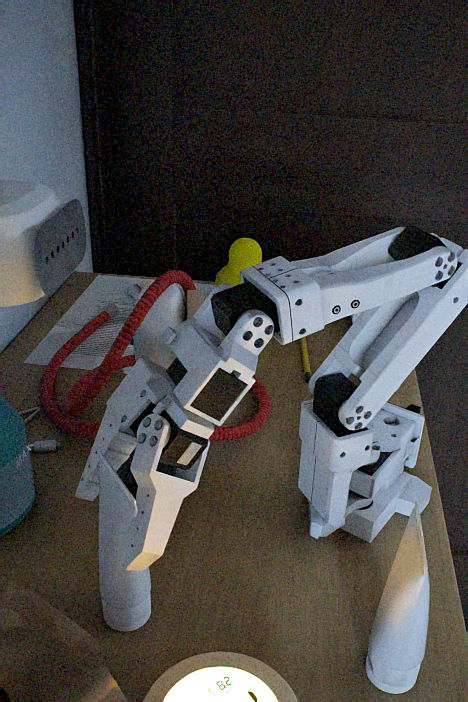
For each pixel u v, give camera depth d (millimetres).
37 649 406
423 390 1232
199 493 588
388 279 424
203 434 416
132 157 1098
